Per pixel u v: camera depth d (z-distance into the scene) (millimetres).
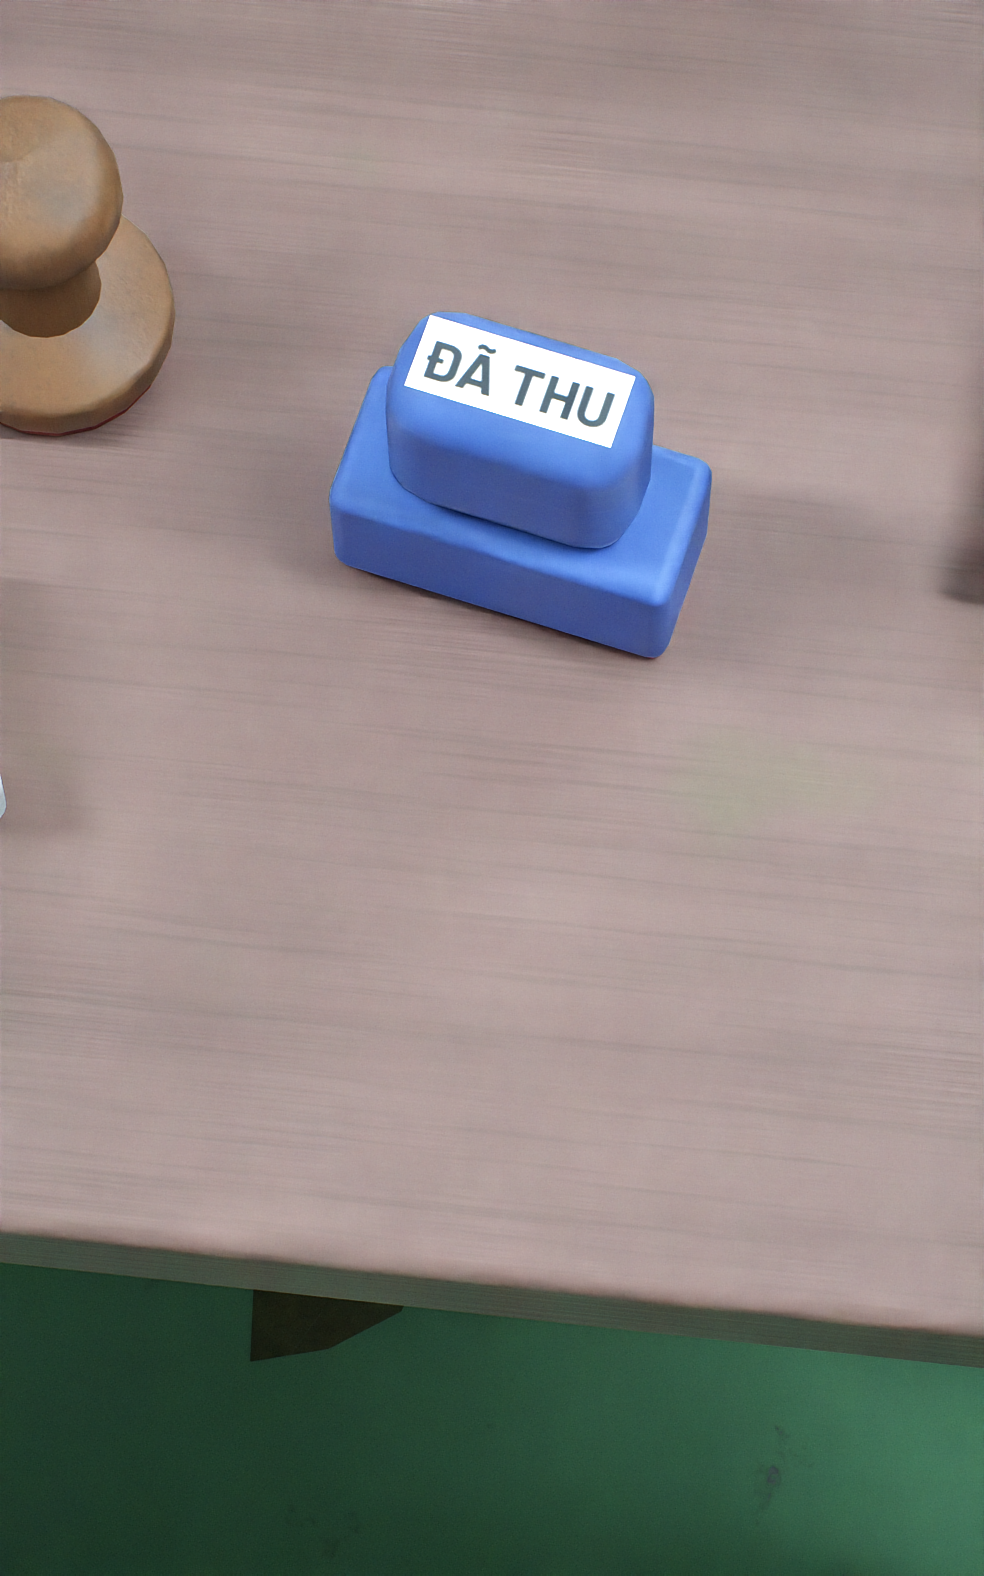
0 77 781
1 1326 1475
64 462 758
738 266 769
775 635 747
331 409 761
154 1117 721
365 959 730
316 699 744
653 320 766
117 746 741
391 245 771
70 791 739
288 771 740
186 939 731
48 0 786
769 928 731
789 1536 1452
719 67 782
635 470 695
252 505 755
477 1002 727
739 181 774
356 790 739
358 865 735
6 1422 1464
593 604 727
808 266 769
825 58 782
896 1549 1450
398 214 773
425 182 775
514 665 746
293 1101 722
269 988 728
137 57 783
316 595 750
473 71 781
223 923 732
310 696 744
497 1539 1452
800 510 755
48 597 750
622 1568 1448
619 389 689
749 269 769
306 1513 1454
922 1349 722
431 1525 1453
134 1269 731
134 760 741
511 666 746
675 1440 1462
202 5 786
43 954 730
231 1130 720
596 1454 1460
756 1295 712
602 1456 1460
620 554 720
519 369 691
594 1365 1470
